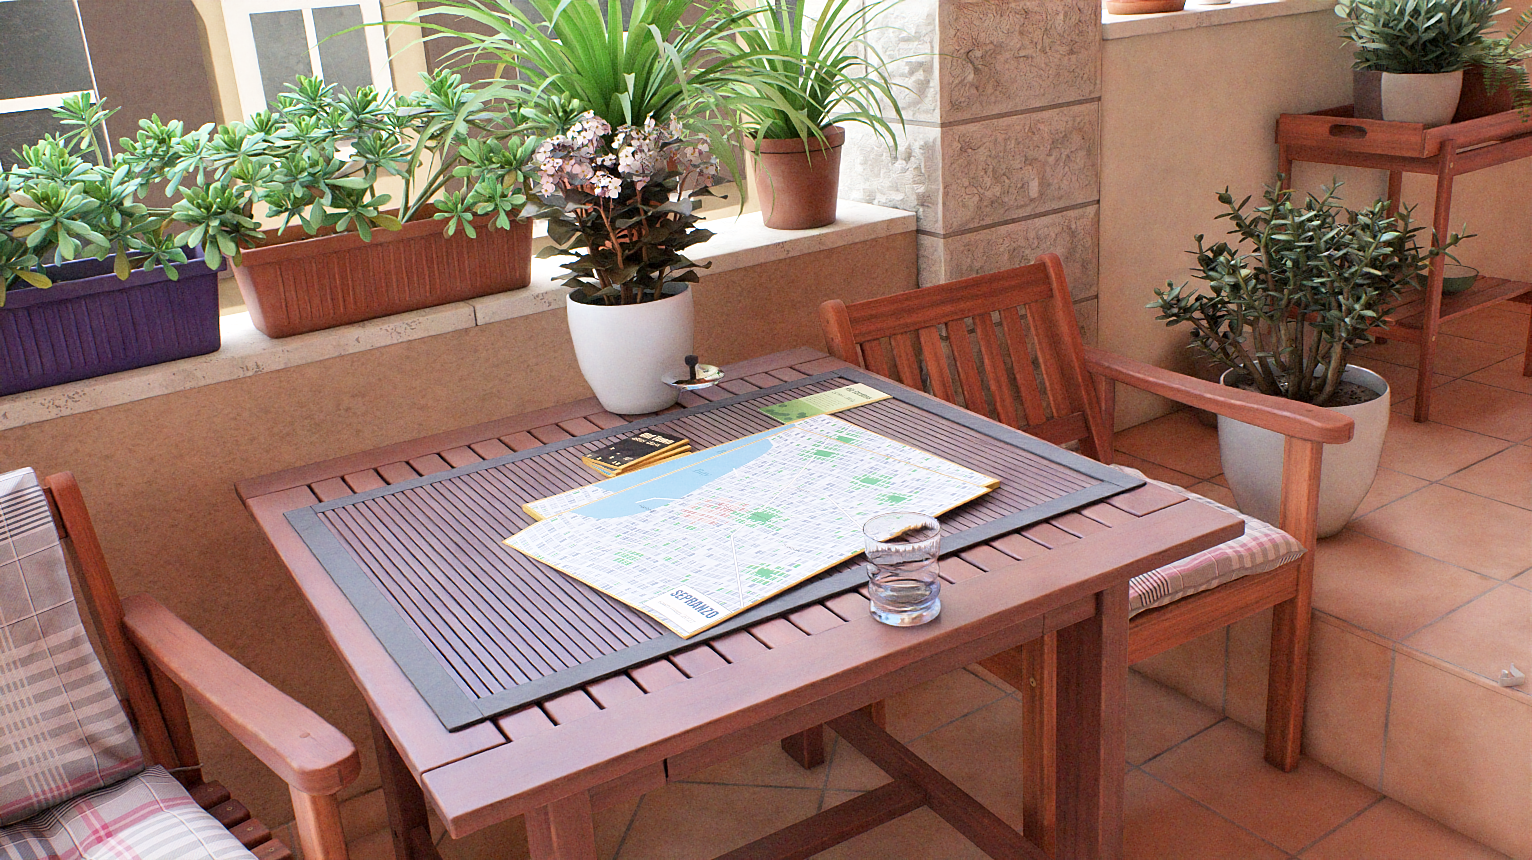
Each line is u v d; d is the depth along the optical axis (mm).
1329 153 3114
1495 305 3921
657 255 2069
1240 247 3259
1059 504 1668
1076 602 1614
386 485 1894
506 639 1434
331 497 1864
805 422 1983
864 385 2148
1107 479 1732
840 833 2033
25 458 1907
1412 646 2175
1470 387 3289
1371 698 2251
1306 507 2178
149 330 1991
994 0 2618
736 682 1326
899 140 2725
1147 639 2069
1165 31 2900
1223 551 2088
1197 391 2312
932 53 2532
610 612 1476
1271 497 2515
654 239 2012
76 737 1611
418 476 1919
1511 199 3922
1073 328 2541
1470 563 2430
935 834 2254
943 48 2578
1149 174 3010
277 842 1650
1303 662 2283
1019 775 2395
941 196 2669
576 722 1277
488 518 1745
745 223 2734
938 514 1642
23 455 1905
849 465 1811
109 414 1956
